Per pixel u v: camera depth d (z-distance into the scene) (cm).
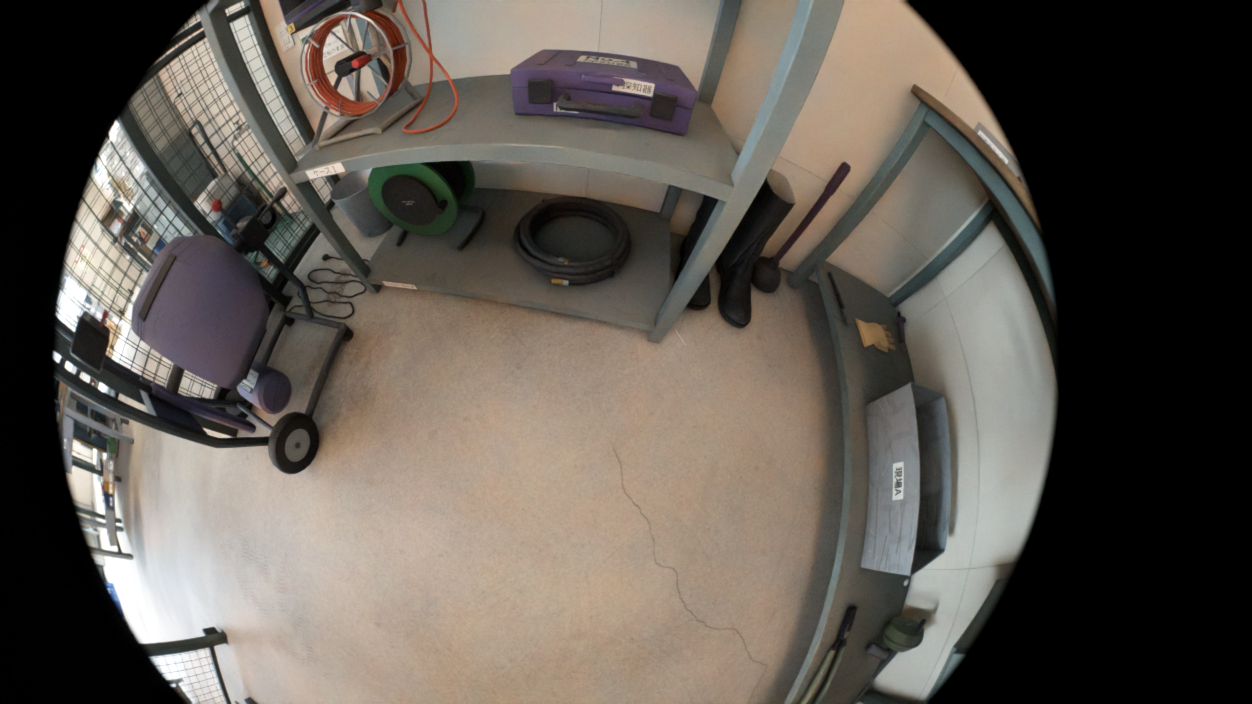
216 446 32.0
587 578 53.2
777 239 76.6
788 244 67.2
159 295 18.0
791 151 48.5
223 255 31.3
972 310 25.4
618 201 84.7
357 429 65.1
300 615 42.2
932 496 29.4
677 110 31.1
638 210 83.2
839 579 34.8
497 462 63.2
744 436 64.6
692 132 36.2
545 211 78.0
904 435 34.9
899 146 23.4
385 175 54.6
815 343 74.9
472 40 41.1
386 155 35.0
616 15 32.3
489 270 73.4
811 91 30.9
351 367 71.7
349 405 67.5
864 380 53.5
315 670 34.1
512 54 45.1
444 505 59.1
